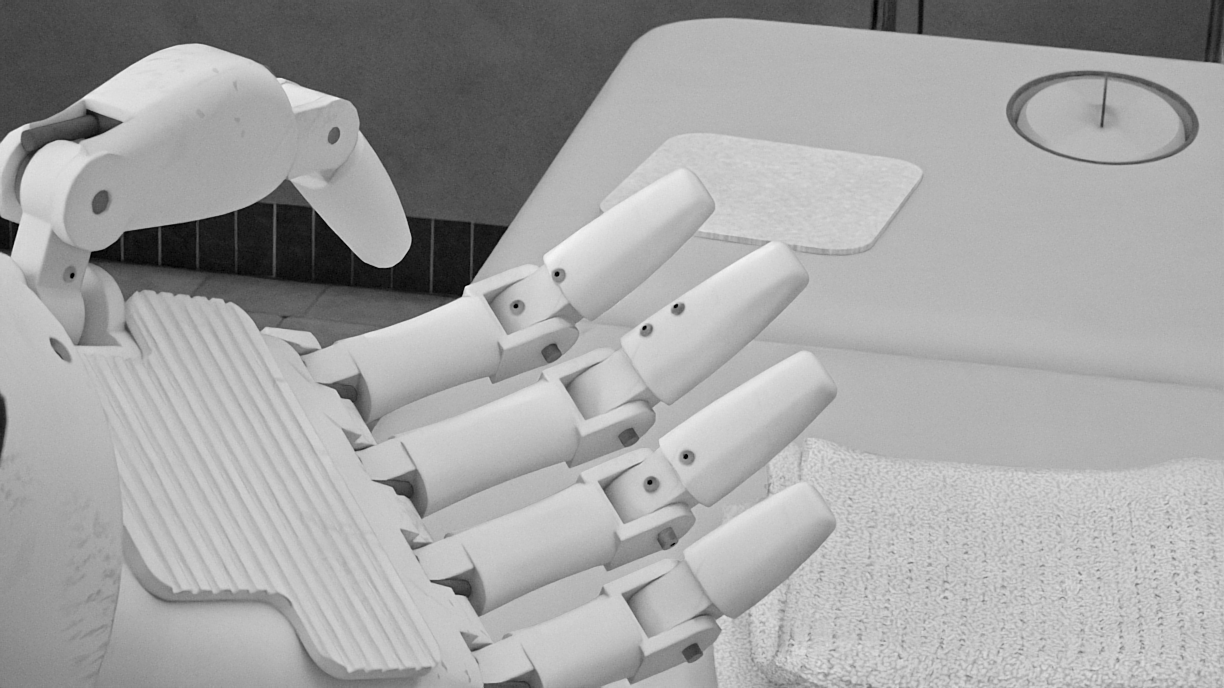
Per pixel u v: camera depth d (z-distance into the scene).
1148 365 1.613
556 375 0.506
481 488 0.498
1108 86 2.091
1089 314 1.657
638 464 0.499
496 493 1.398
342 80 3.606
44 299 0.433
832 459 1.327
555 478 1.418
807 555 0.484
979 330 1.634
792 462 1.327
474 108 3.588
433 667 0.440
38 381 0.367
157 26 3.624
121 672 0.400
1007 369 1.576
